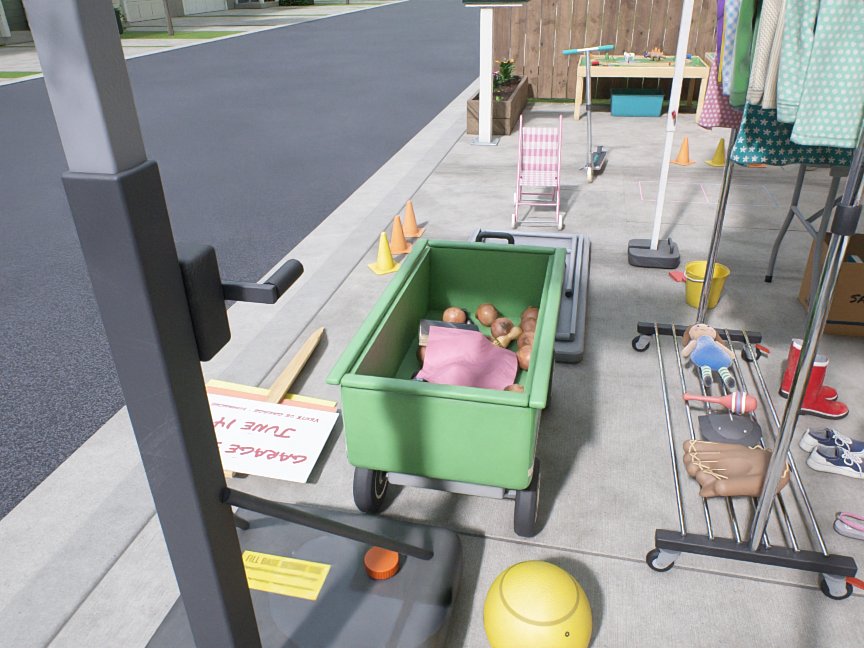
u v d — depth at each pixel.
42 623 1.506
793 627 1.453
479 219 3.809
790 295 2.870
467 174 4.625
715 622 1.469
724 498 1.805
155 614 1.521
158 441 0.814
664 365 2.400
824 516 1.738
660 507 1.781
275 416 2.087
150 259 0.713
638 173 4.543
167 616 1.337
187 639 1.279
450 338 1.909
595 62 5.917
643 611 1.498
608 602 1.521
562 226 3.678
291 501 1.834
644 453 1.977
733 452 1.691
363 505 1.702
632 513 1.764
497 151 5.167
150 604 1.545
